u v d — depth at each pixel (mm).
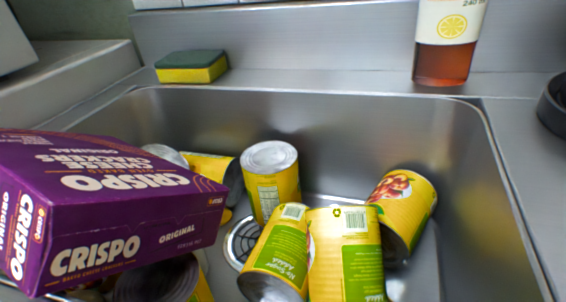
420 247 395
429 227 418
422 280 359
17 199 197
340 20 420
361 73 438
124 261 232
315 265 298
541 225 200
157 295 268
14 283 211
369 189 457
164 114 512
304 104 420
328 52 450
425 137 387
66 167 242
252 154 426
